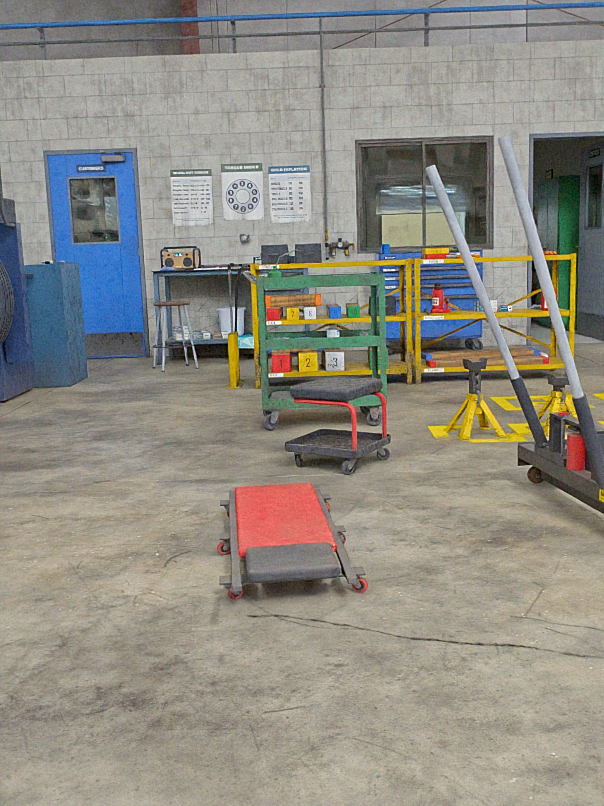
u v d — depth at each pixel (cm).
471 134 846.8
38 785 163.7
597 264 906.8
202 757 171.1
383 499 346.5
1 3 1337.0
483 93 840.0
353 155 851.3
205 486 375.3
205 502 350.6
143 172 855.8
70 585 265.0
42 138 850.9
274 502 311.0
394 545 291.5
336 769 165.6
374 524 314.9
